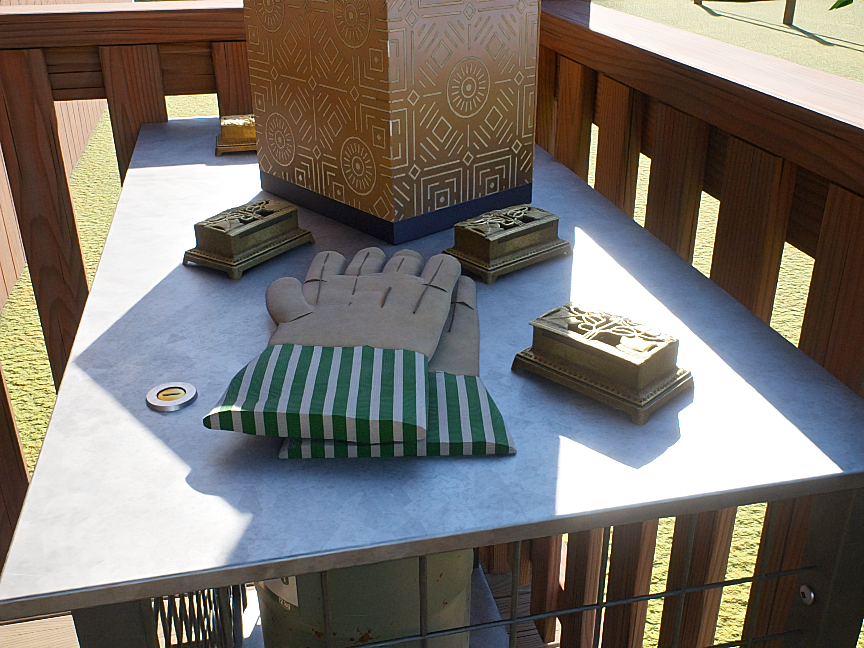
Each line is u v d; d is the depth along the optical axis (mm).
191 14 1090
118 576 383
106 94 1113
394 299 584
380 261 655
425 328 557
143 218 804
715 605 812
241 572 392
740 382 533
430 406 493
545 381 535
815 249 627
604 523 428
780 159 627
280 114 809
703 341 581
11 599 372
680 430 486
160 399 513
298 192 827
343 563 402
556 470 452
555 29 1013
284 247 716
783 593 675
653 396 497
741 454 465
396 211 728
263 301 640
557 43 1012
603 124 917
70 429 489
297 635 1123
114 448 472
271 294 595
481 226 679
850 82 654
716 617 819
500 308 628
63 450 470
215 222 692
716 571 793
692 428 487
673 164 777
